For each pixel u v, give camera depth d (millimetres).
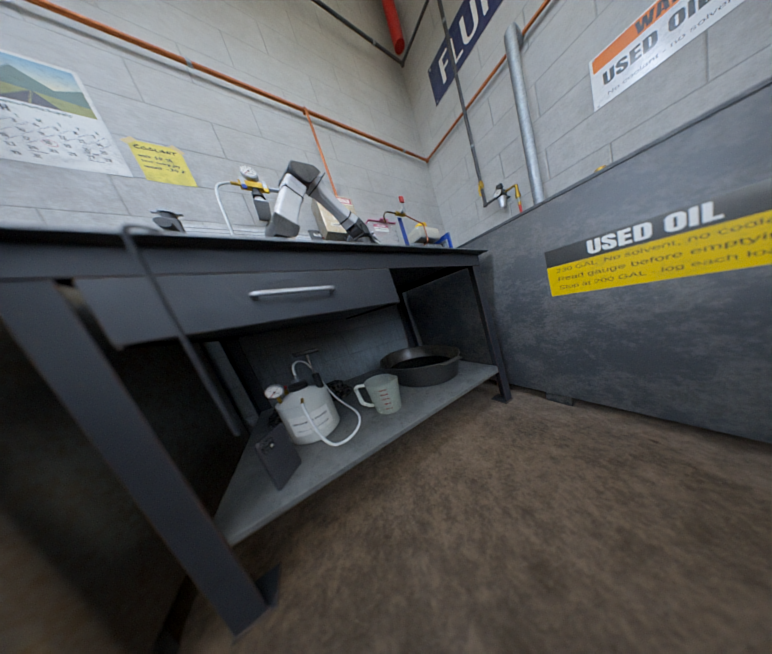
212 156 762
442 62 1118
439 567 320
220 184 681
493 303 749
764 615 224
